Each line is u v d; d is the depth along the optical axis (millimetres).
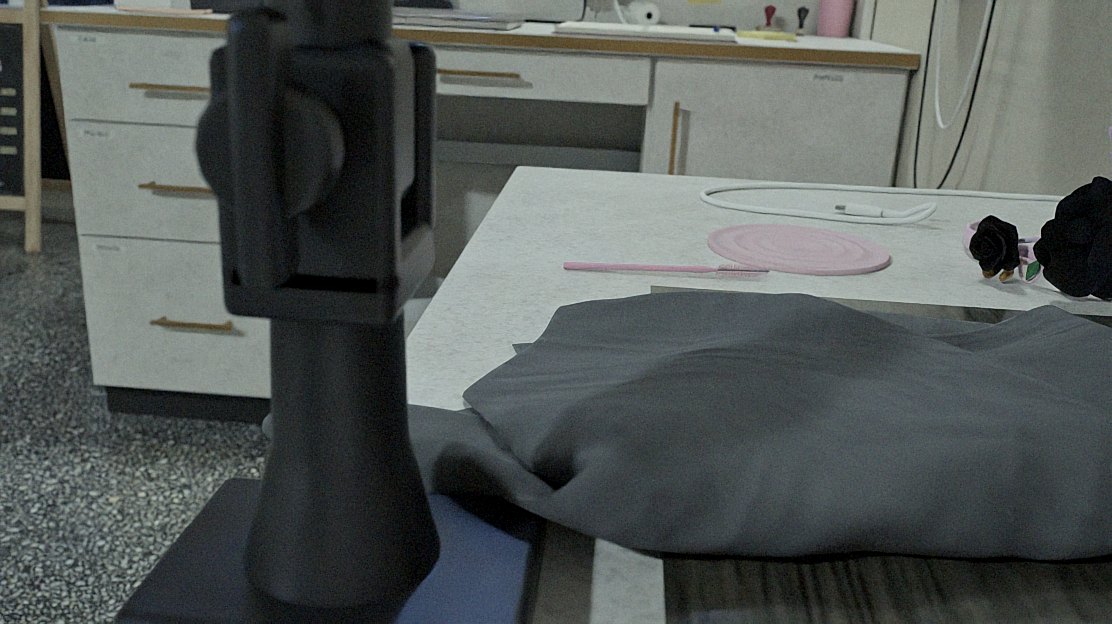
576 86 1712
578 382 310
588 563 238
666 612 216
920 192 691
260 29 140
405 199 203
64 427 1988
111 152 1822
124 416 2047
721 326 356
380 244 172
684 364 302
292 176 151
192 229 1856
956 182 1418
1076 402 269
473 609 197
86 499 1729
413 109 190
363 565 197
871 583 230
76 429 1982
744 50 1648
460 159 2179
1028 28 1198
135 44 1755
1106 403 304
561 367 343
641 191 661
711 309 368
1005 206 667
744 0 2095
